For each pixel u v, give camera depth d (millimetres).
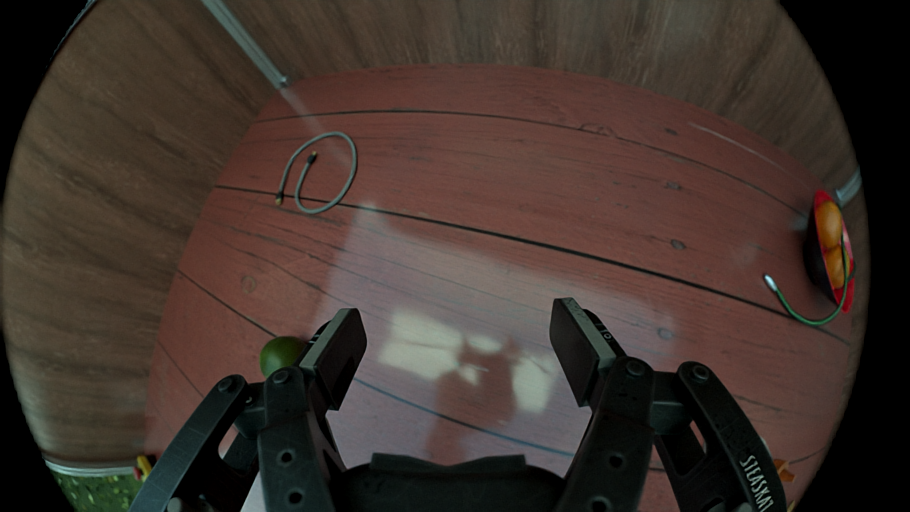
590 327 74
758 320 212
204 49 385
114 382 341
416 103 457
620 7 241
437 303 334
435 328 325
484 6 332
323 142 485
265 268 423
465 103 429
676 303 260
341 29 438
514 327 304
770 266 221
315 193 444
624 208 311
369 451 295
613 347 68
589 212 321
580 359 71
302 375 66
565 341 84
